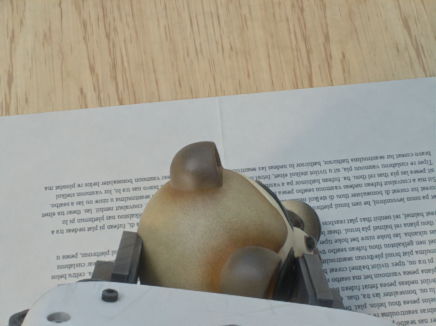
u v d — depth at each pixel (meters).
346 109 0.392
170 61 0.406
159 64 0.405
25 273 0.364
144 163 0.384
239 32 0.412
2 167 0.385
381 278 0.359
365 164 0.381
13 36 0.414
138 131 0.391
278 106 0.394
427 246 0.364
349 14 0.414
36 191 0.380
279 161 0.382
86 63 0.407
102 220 0.373
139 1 0.420
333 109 0.393
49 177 0.382
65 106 0.397
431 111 0.391
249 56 0.406
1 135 0.392
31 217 0.375
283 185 0.378
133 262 0.261
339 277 0.360
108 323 0.192
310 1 0.418
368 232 0.368
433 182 0.376
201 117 0.393
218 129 0.390
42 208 0.376
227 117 0.392
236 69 0.403
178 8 0.418
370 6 0.416
